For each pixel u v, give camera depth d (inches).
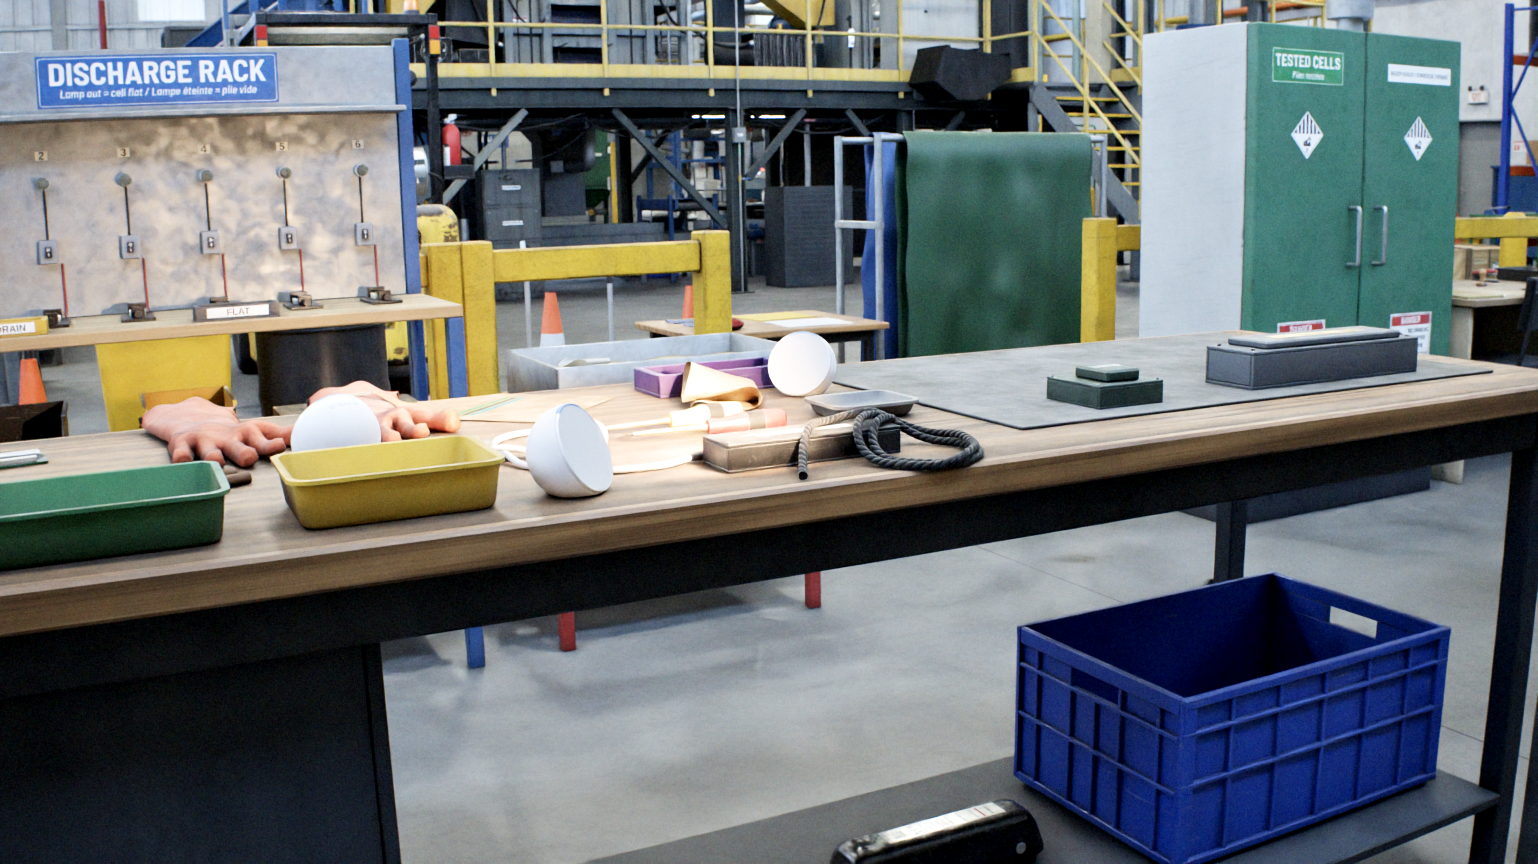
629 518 51.51
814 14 619.94
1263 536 179.34
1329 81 177.72
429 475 50.38
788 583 163.78
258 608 47.66
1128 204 554.92
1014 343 238.64
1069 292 244.81
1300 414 68.60
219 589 45.06
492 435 67.44
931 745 115.73
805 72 588.76
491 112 605.26
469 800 106.71
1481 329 239.24
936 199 226.88
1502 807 85.08
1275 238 177.35
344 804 51.44
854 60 625.07
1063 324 246.10
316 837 51.12
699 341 163.57
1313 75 176.19
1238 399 72.35
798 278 615.77
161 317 127.26
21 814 46.00
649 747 116.63
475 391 164.23
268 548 46.76
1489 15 791.09
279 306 123.58
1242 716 77.13
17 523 43.90
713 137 1020.77
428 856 97.50
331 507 49.01
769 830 84.27
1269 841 80.42
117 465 61.96
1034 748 87.73
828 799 105.98
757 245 701.54
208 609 46.86
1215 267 182.26
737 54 570.50
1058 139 238.57
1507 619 83.23
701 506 52.80
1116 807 80.80
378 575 47.49
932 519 60.24
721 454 57.83
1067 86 608.86
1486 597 150.20
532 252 165.48
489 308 163.38
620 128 620.59
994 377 81.94
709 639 144.24
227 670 48.66
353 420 57.28
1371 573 161.12
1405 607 147.89
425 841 99.82
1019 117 670.32
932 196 226.58
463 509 51.44
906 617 150.04
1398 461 74.24
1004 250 236.24
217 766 49.00
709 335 164.04
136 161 131.08
